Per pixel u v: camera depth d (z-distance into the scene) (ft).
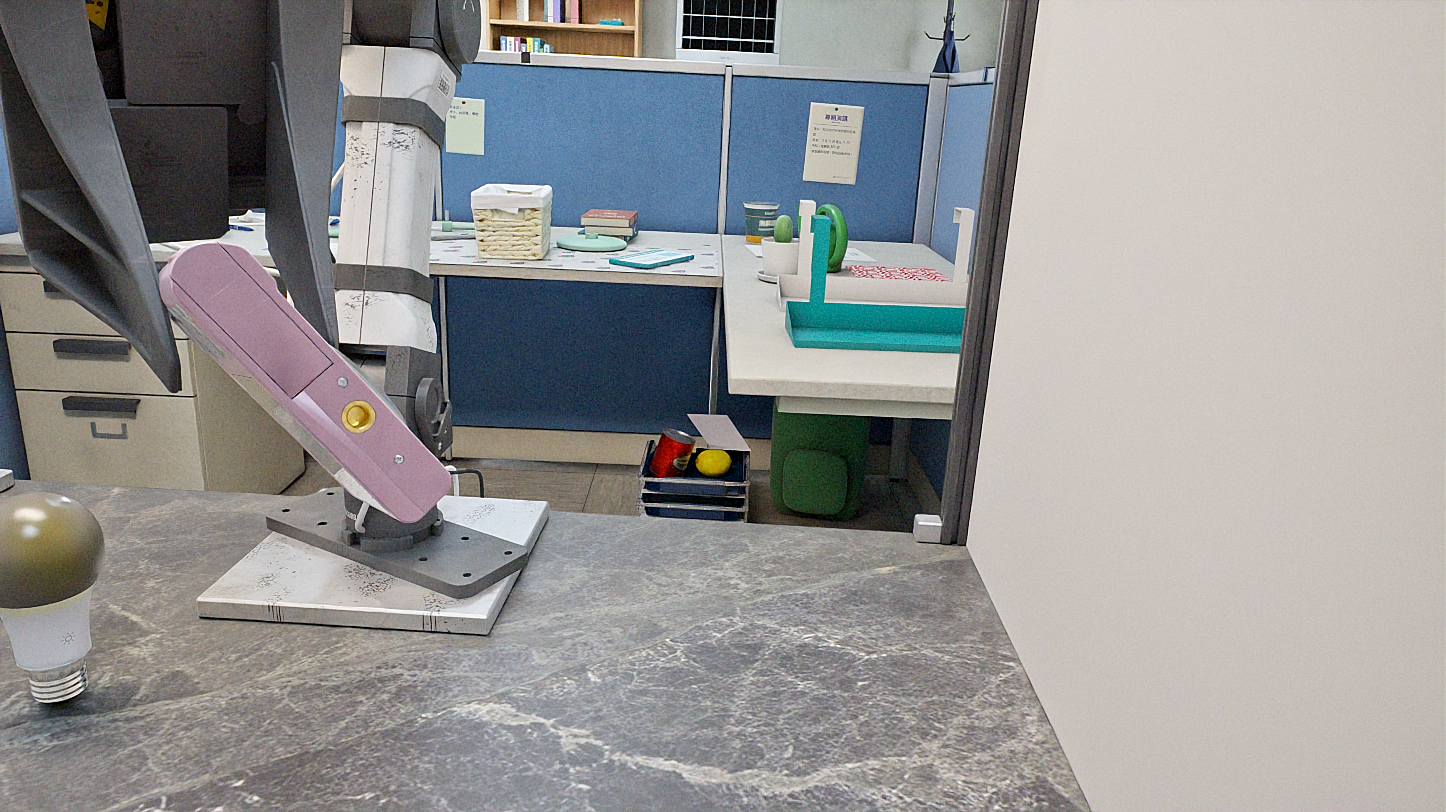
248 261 0.835
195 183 1.076
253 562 2.173
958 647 2.058
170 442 7.282
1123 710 1.483
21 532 1.571
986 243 2.313
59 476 7.357
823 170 8.909
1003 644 2.079
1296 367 1.071
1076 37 1.885
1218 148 1.280
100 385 7.148
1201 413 1.286
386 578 2.132
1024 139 2.211
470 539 2.263
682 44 17.028
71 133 0.879
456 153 8.856
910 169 8.919
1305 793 1.010
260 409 8.278
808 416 8.542
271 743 1.654
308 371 0.866
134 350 7.071
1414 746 0.855
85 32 0.873
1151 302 1.465
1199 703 1.247
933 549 2.517
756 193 8.975
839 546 2.508
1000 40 2.221
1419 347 0.877
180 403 7.192
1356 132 0.988
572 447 9.704
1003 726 1.798
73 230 0.942
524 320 9.317
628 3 17.523
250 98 1.051
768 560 2.411
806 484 8.616
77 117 0.881
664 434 7.933
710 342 9.391
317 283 0.995
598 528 2.543
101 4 0.970
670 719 1.771
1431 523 0.850
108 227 0.893
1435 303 0.860
